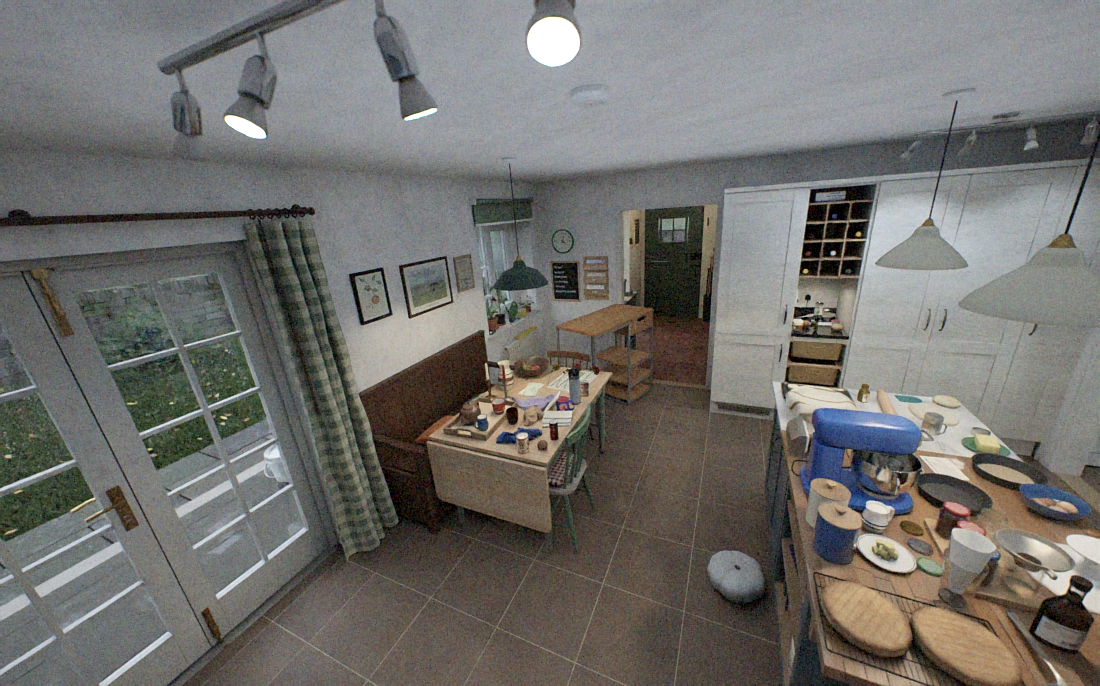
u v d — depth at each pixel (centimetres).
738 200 324.1
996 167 256.2
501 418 257.8
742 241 333.2
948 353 299.1
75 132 114.8
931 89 141.8
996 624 105.9
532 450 227.8
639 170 394.3
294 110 109.6
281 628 213.8
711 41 83.3
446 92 103.9
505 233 459.7
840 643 104.3
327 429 228.9
